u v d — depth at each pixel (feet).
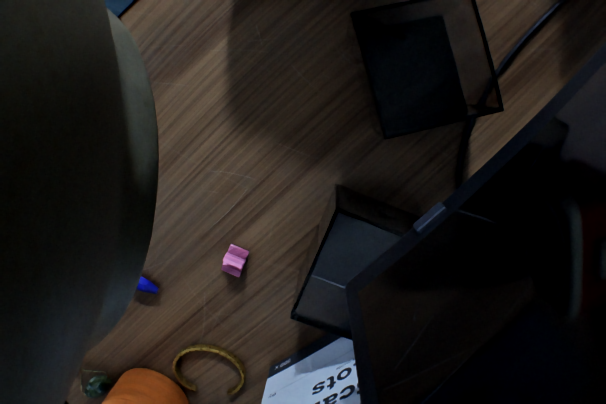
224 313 1.195
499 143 1.061
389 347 0.433
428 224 0.586
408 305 0.471
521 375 0.271
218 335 1.211
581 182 0.382
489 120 1.051
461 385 0.312
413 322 0.437
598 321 0.248
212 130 1.093
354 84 1.053
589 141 0.417
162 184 1.128
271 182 1.112
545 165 0.462
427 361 0.370
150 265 1.178
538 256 0.360
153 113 0.267
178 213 1.142
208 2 1.026
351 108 1.065
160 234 1.157
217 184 1.120
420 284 0.487
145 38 1.051
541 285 0.329
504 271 0.386
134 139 0.241
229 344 1.215
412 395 0.346
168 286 1.188
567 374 0.237
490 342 0.327
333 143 1.084
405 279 0.522
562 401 0.223
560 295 0.301
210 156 1.106
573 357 0.244
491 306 0.362
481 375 0.304
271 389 1.085
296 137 1.086
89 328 0.181
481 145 1.065
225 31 1.040
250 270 1.163
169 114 1.089
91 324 0.184
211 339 1.216
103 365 1.269
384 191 1.102
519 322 0.318
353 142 1.081
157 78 1.071
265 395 1.073
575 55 0.997
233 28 1.038
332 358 1.042
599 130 0.414
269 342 1.206
